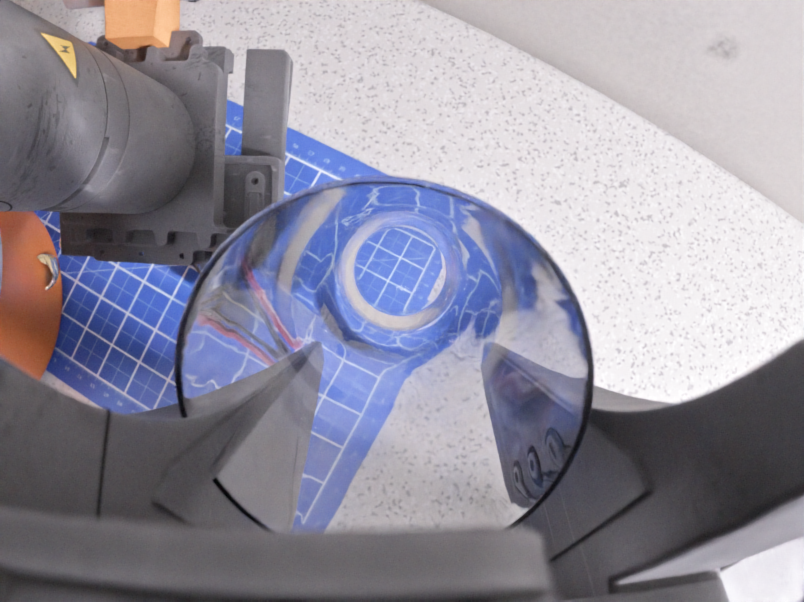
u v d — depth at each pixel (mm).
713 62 232
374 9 302
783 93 220
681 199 291
